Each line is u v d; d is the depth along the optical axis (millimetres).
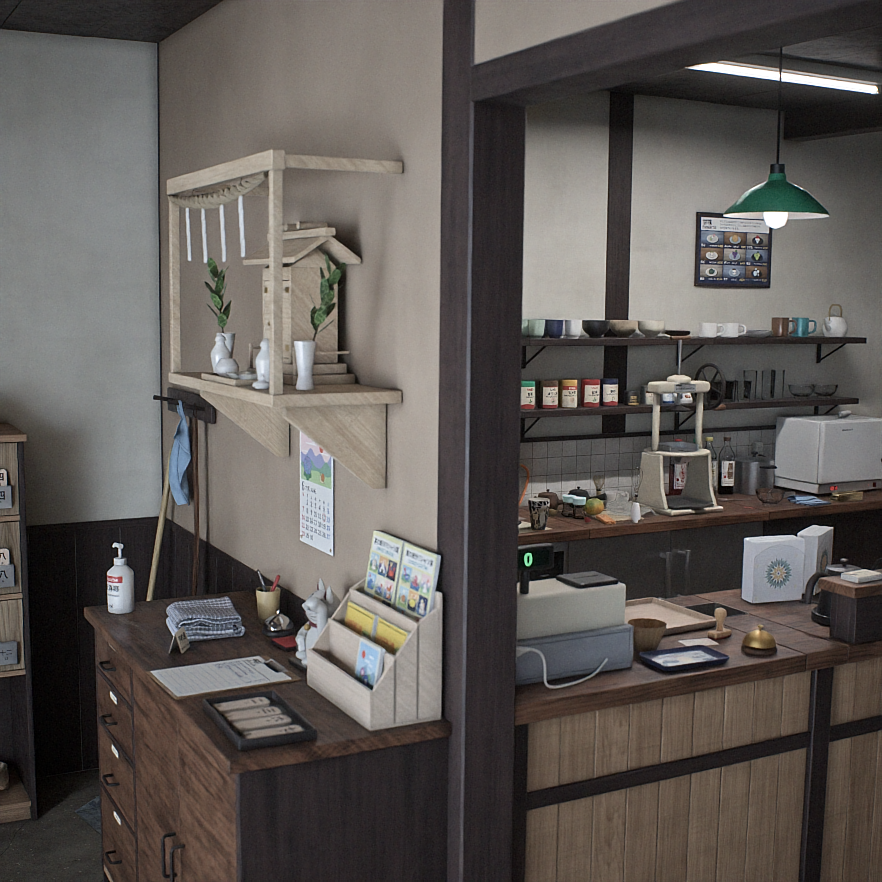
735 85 4992
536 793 2663
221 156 3714
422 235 2574
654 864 2860
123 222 4288
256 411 3246
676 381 5058
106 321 4298
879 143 5956
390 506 2771
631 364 5389
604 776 2751
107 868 3462
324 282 2642
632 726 2781
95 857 3745
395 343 2710
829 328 5735
